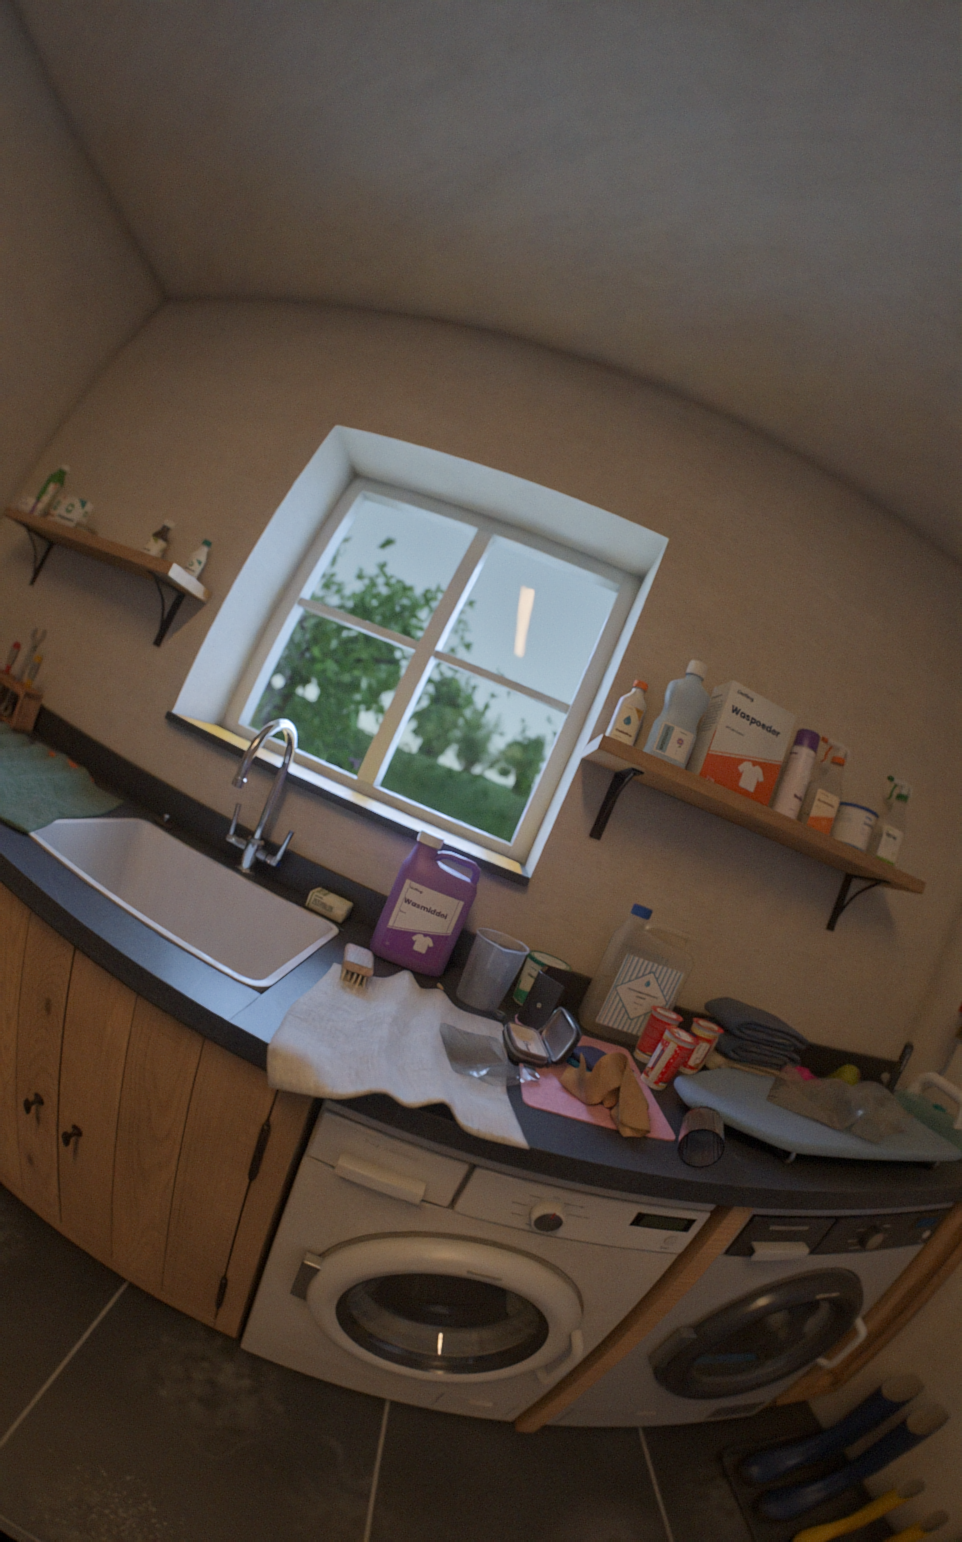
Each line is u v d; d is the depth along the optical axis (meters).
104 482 1.182
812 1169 0.596
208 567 1.181
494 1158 0.514
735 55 0.254
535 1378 0.510
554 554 1.507
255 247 1.011
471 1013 0.875
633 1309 0.553
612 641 1.494
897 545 1.316
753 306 0.890
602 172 0.647
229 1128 0.520
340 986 0.751
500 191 0.760
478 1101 0.572
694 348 1.109
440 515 1.499
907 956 1.208
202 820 1.110
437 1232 0.549
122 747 1.127
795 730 1.236
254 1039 0.509
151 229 0.858
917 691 1.275
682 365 1.189
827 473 1.321
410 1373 0.459
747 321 0.944
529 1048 0.797
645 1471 0.353
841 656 1.264
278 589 1.407
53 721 1.097
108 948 0.504
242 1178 0.513
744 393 1.192
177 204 0.765
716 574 1.258
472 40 0.315
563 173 0.673
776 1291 0.532
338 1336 0.462
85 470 1.181
